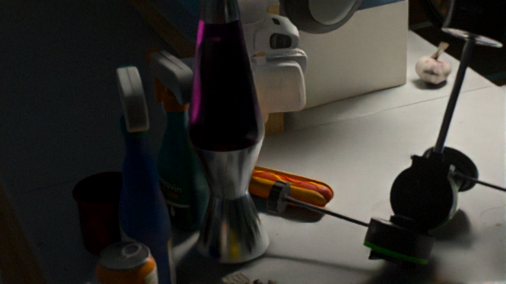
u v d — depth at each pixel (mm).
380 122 1761
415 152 1669
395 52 1848
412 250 1333
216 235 1423
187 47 1973
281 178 1551
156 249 1306
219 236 1422
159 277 1323
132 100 1244
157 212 1300
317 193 1515
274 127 1731
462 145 1683
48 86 1933
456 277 1380
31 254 1786
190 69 1418
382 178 1604
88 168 1666
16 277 2043
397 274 1390
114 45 2085
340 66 1811
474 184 1499
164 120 1798
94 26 2175
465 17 1387
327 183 1598
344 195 1566
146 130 1283
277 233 1485
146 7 2163
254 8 1521
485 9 1381
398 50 1849
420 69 1866
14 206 1597
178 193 1472
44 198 1592
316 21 1456
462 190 1519
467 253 1425
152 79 1942
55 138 1757
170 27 2043
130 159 1296
